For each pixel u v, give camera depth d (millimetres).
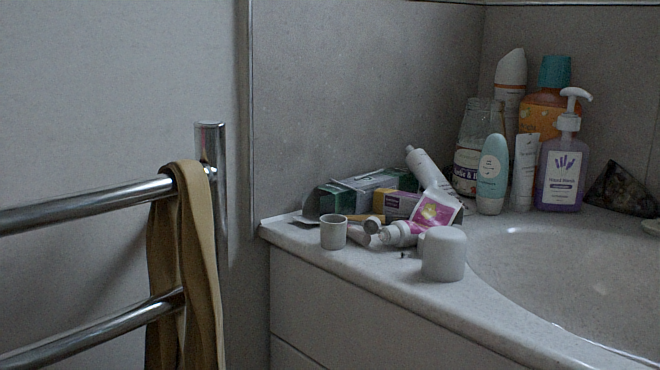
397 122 909
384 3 830
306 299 733
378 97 866
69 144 581
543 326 521
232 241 750
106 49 586
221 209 604
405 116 919
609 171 881
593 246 767
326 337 716
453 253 596
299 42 740
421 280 607
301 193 801
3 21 518
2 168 544
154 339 634
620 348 711
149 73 622
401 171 885
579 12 887
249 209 745
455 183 915
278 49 720
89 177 603
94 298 636
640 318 725
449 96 988
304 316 743
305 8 735
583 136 914
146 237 602
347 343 688
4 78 529
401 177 864
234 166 726
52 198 462
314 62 765
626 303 737
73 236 605
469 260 699
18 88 538
